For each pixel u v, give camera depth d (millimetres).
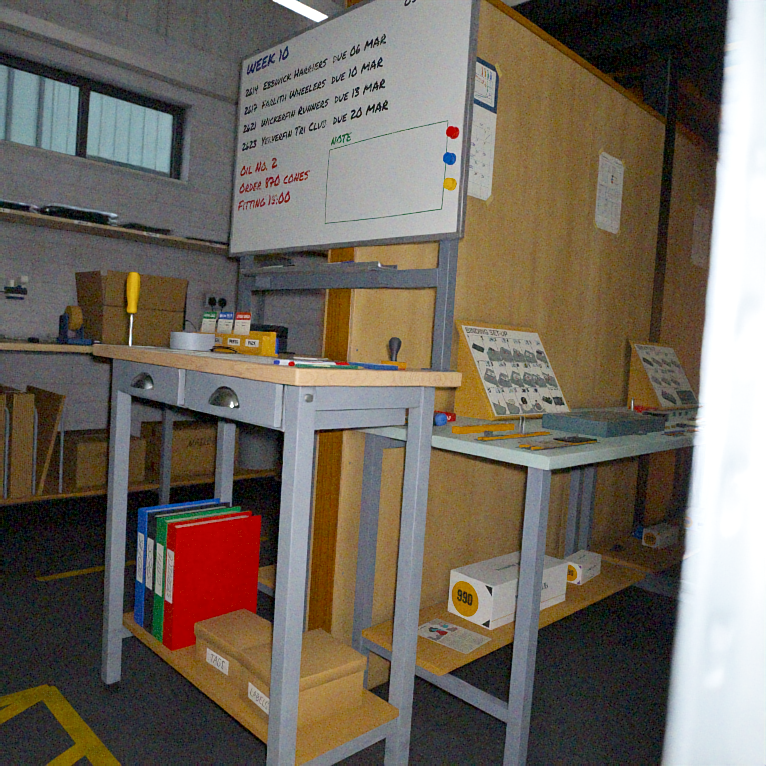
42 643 2034
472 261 2057
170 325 3387
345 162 1660
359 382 1231
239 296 2019
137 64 3105
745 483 163
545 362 2238
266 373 1191
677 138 3056
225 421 1980
